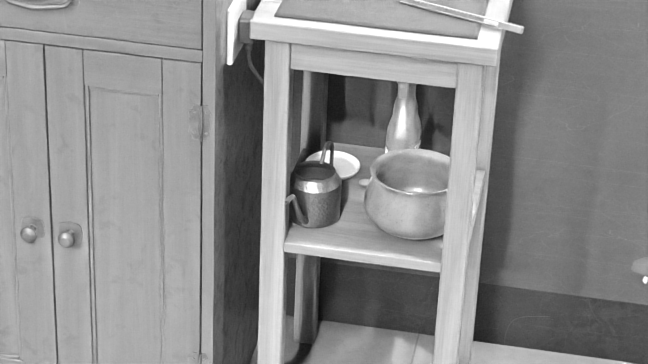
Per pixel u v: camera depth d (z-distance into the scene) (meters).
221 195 2.583
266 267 2.646
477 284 2.957
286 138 2.535
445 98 2.878
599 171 2.889
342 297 3.100
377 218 2.619
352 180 2.794
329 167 2.683
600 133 2.856
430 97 2.882
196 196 2.539
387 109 2.907
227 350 2.779
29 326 2.708
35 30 2.462
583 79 2.816
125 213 2.584
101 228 2.605
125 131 2.518
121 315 2.674
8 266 2.670
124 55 2.452
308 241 2.630
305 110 2.847
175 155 2.513
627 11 2.747
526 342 3.074
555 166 2.900
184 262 2.598
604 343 3.045
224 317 2.721
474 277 2.937
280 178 2.568
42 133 2.537
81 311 2.676
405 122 2.738
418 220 2.593
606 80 2.809
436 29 2.426
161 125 2.497
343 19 2.443
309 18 2.442
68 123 2.521
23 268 2.658
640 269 2.961
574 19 2.770
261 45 2.740
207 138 2.489
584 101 2.834
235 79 2.577
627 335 3.028
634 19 2.751
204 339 2.658
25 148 2.555
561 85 2.828
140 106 2.493
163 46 2.434
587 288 2.999
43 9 2.401
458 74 2.436
